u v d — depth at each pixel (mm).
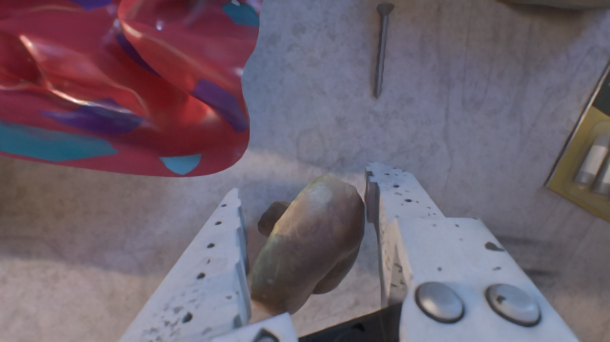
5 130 58
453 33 121
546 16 125
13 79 97
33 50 84
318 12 113
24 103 86
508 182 130
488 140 127
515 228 133
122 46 97
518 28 124
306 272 76
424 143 123
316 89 116
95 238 110
